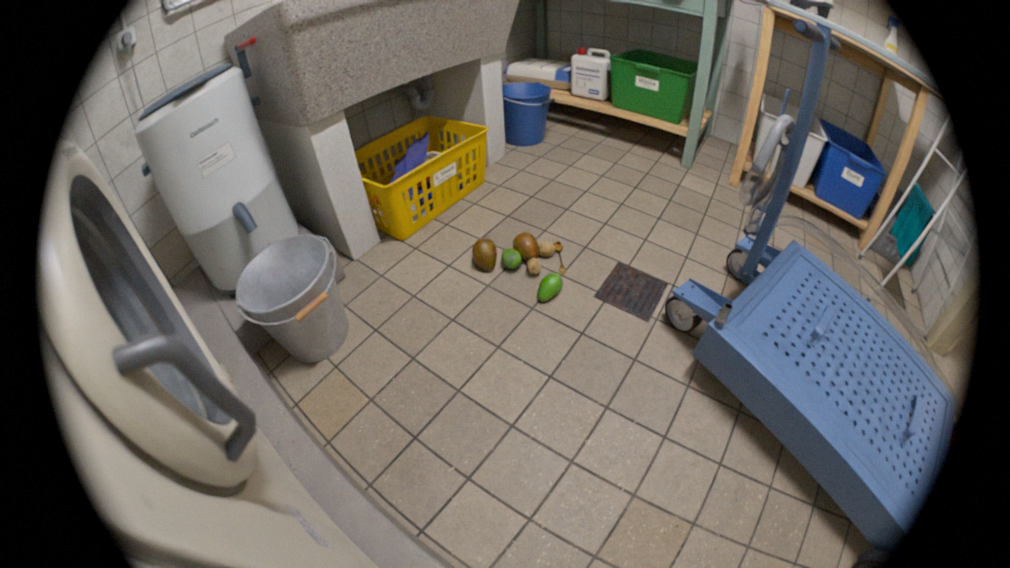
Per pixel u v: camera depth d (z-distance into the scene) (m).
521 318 0.970
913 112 0.622
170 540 0.101
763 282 0.767
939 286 0.714
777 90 1.404
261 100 0.852
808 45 1.118
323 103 0.795
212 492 0.215
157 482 0.134
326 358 0.893
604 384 0.820
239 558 0.155
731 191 1.395
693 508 0.588
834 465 0.455
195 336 0.416
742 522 0.541
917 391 0.468
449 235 1.228
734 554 0.495
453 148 1.181
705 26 1.054
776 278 0.774
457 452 0.721
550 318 0.966
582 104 1.660
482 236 1.216
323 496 0.535
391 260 1.155
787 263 0.811
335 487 0.550
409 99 1.380
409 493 0.655
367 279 1.099
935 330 0.684
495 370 0.863
